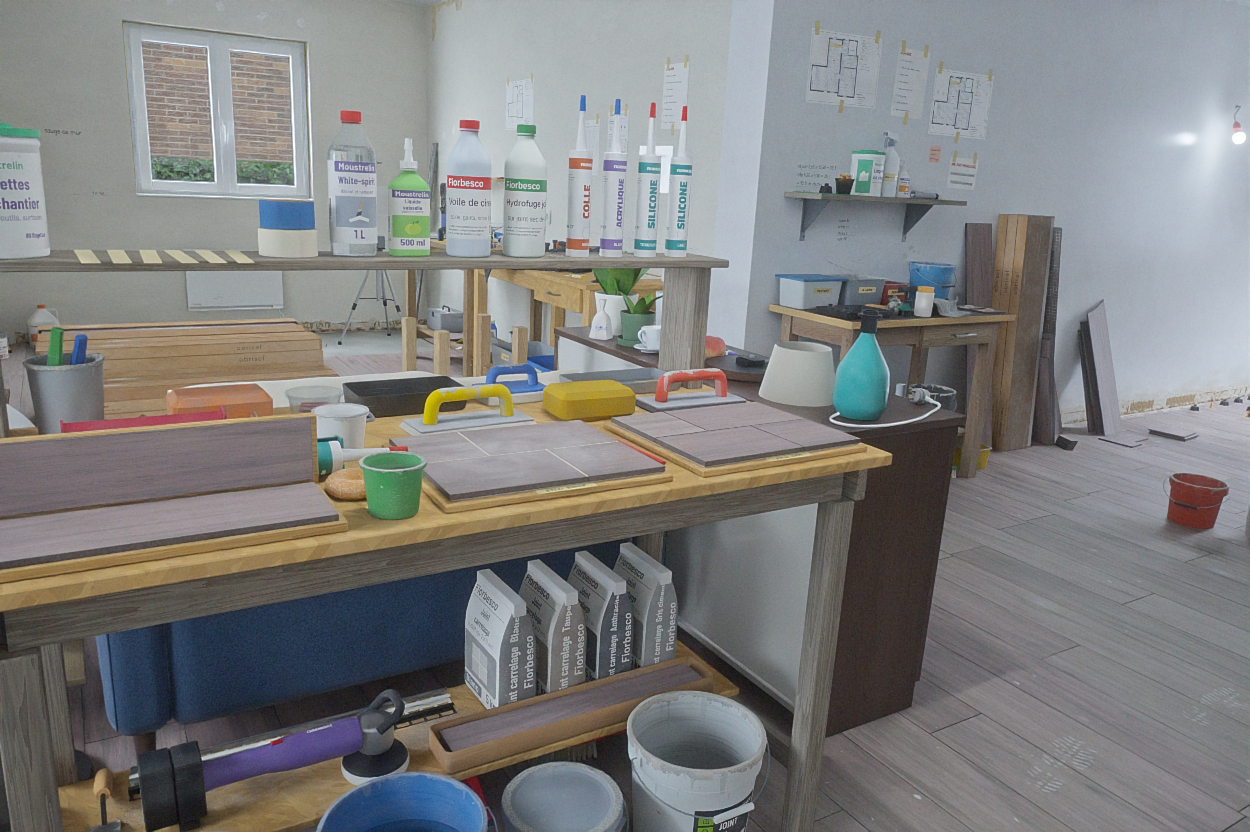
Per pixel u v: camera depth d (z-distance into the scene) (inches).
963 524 148.41
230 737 83.94
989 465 181.70
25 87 231.37
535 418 70.39
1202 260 232.92
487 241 70.12
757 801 79.19
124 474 46.08
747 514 62.22
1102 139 199.33
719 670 100.06
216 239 262.93
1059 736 91.24
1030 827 77.81
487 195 69.13
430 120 282.89
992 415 193.22
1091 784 84.00
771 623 90.10
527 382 77.27
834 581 67.57
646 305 112.27
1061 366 212.36
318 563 47.15
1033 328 189.28
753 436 65.21
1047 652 108.02
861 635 87.73
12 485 43.64
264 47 259.50
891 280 176.13
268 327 193.10
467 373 216.97
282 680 79.28
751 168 154.88
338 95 270.41
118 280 252.66
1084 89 191.98
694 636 101.19
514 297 241.60
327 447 53.94
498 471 54.64
